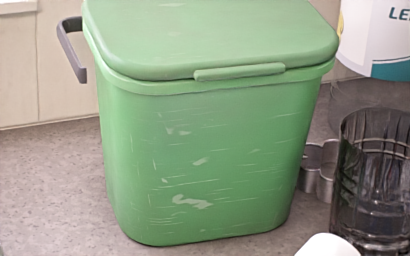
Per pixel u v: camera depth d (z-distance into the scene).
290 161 0.850
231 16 0.831
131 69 0.753
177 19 0.821
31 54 0.980
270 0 0.861
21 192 0.921
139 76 0.754
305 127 0.839
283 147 0.836
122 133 0.806
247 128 0.813
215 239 0.878
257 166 0.839
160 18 0.821
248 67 0.766
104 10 0.828
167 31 0.802
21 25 0.961
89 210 0.903
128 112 0.788
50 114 1.022
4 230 0.873
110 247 0.861
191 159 0.815
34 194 0.920
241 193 0.852
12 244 0.858
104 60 0.771
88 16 0.819
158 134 0.792
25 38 0.969
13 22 0.957
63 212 0.899
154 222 0.846
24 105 1.006
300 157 0.861
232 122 0.805
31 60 0.983
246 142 0.821
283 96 0.805
